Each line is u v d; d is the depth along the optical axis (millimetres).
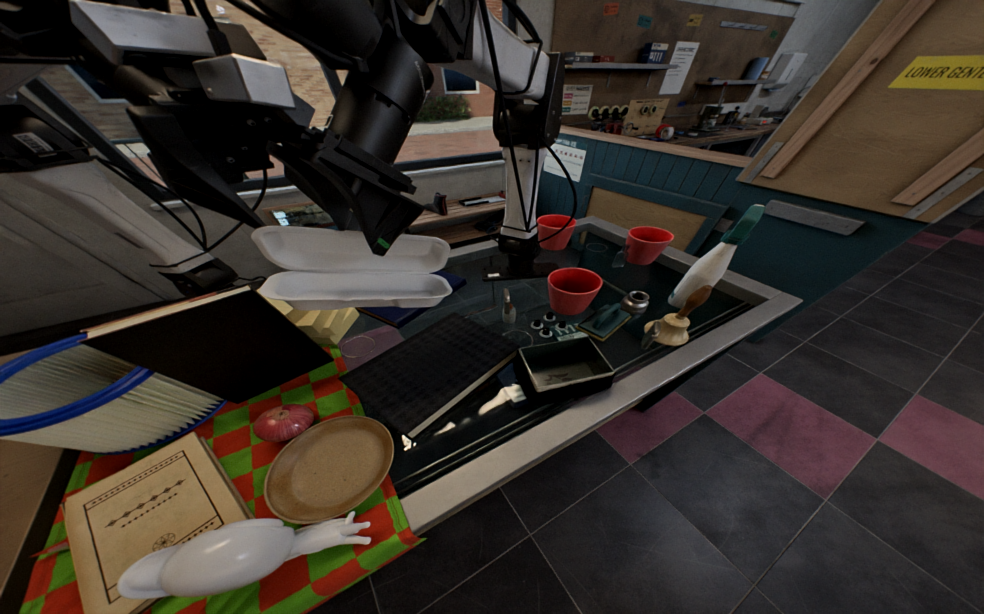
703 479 1134
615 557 951
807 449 1226
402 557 949
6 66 249
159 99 207
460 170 2306
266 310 374
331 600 871
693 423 1315
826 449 1227
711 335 565
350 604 865
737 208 1420
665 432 1282
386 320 578
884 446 1238
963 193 908
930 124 915
